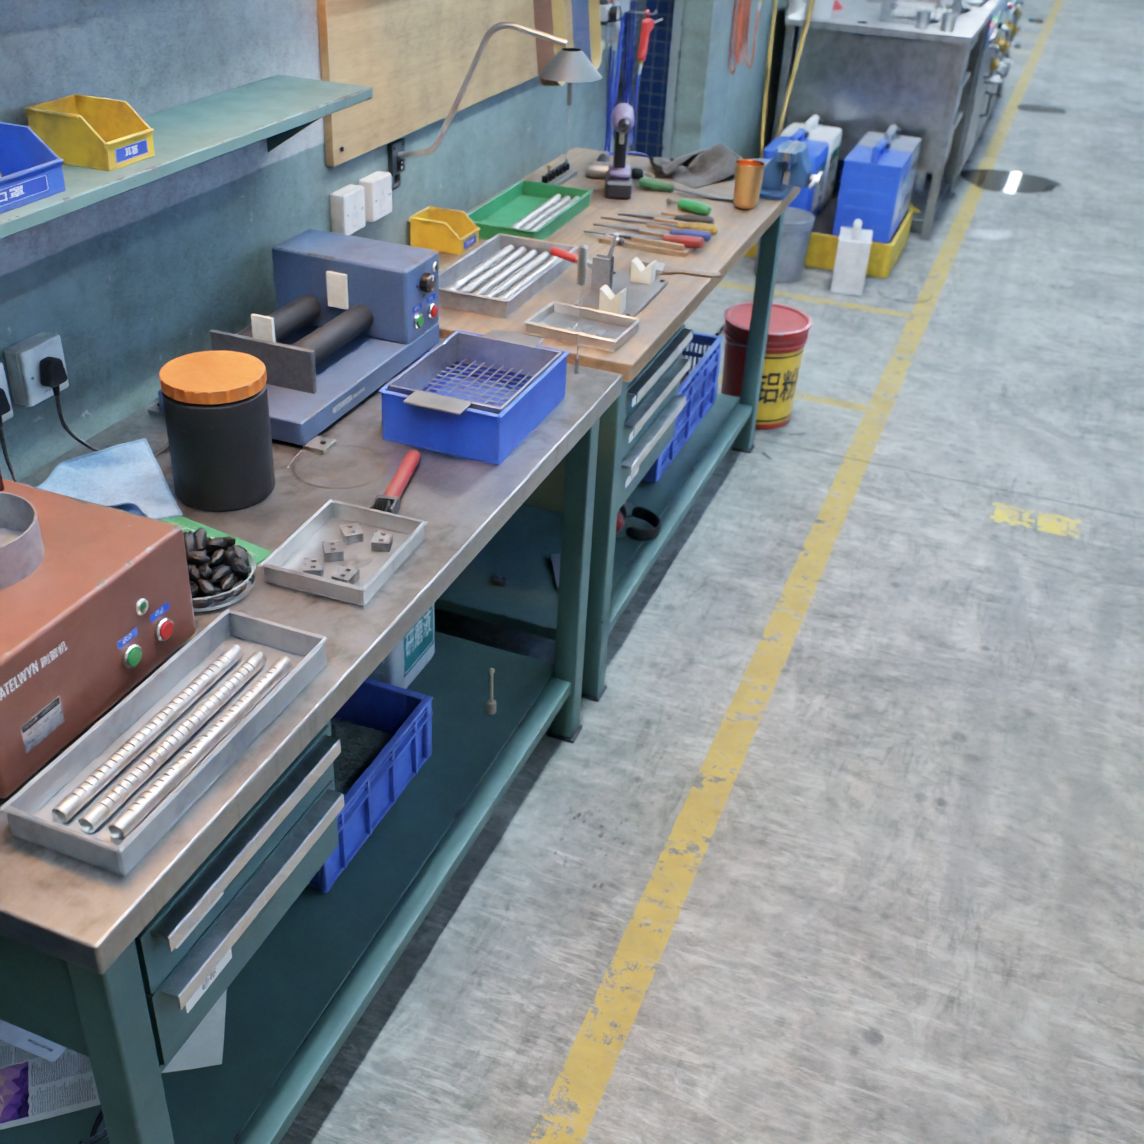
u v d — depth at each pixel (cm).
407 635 256.1
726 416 383.5
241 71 221.9
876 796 265.0
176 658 150.2
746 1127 198.5
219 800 135.5
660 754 273.7
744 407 389.5
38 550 141.6
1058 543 358.3
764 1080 205.8
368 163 270.2
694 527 357.6
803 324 403.0
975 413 431.4
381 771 224.6
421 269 229.6
